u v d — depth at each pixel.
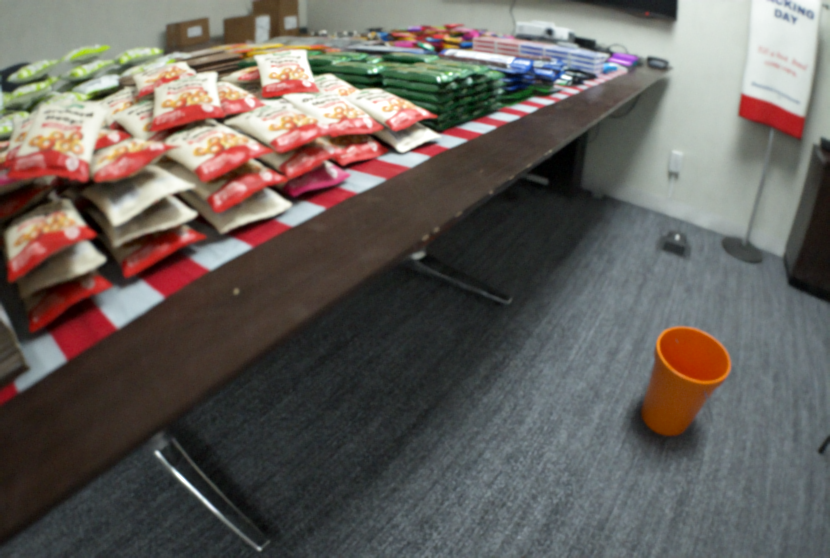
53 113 0.403
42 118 0.395
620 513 1.105
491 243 2.370
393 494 1.211
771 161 2.135
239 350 0.348
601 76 1.516
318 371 1.622
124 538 0.999
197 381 0.318
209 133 0.518
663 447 1.282
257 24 2.795
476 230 2.484
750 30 1.768
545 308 1.919
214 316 0.382
